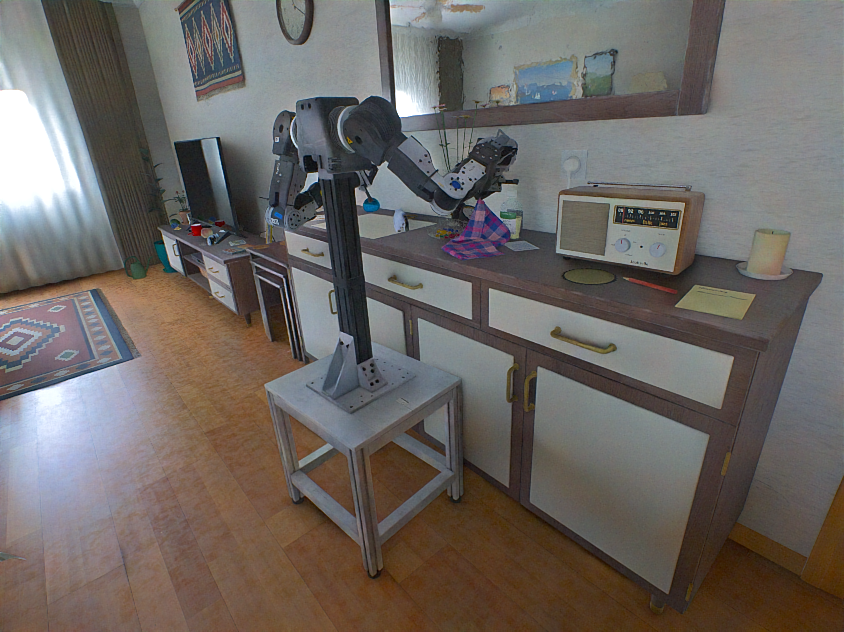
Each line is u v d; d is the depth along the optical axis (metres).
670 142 1.102
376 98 0.910
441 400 1.252
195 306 3.398
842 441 1.008
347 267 1.139
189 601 1.190
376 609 1.145
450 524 1.382
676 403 0.837
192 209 3.737
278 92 2.559
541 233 1.413
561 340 0.947
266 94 2.680
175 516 1.471
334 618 1.129
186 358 2.571
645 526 0.961
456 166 0.993
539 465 1.161
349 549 1.318
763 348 0.680
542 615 1.106
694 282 0.920
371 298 1.572
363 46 1.876
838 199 0.896
